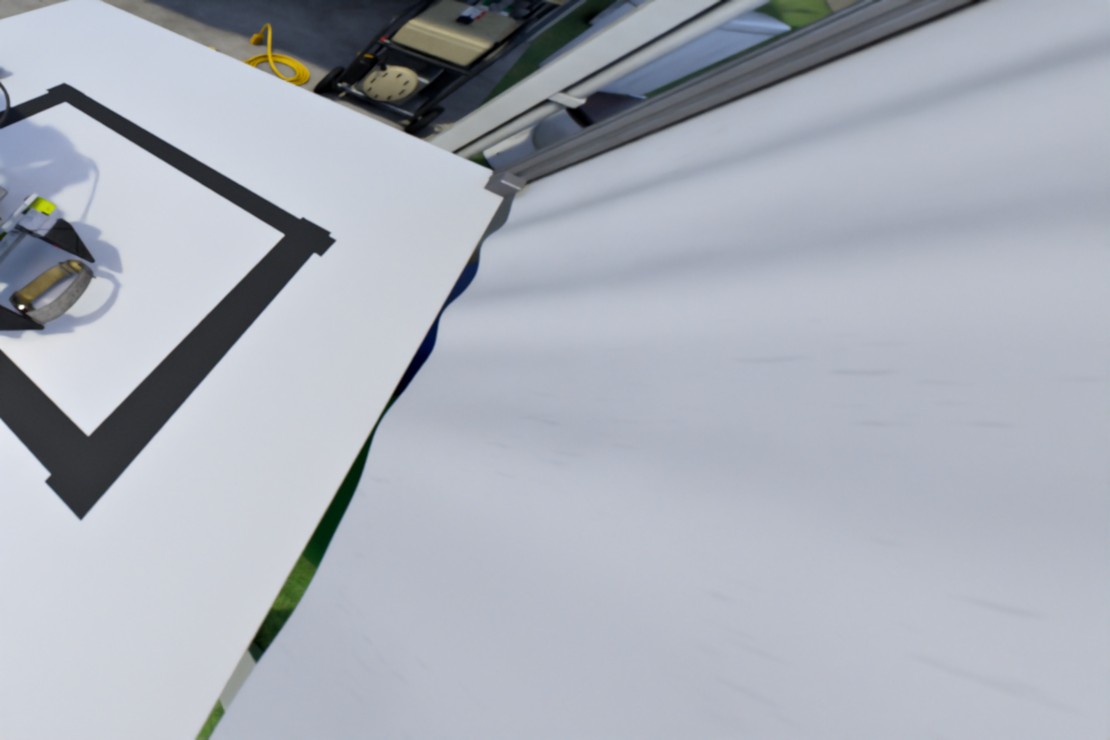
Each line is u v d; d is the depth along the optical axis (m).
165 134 0.542
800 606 0.120
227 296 0.384
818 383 0.160
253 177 0.498
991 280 0.147
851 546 0.121
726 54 1.288
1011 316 0.139
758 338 0.188
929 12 0.261
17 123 0.535
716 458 0.160
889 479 0.127
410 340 0.368
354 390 0.334
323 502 0.281
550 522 0.183
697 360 0.199
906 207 0.191
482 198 0.503
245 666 0.638
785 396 0.164
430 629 0.185
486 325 0.332
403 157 0.546
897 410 0.139
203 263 0.408
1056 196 0.156
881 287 0.168
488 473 0.222
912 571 0.111
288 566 0.257
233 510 0.275
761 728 0.110
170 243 0.421
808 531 0.129
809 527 0.129
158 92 0.609
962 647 0.099
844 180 0.223
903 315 0.158
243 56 2.195
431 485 0.244
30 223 0.326
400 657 0.185
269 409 0.319
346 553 0.251
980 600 0.101
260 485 0.285
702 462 0.162
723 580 0.134
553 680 0.145
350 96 2.000
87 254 0.342
